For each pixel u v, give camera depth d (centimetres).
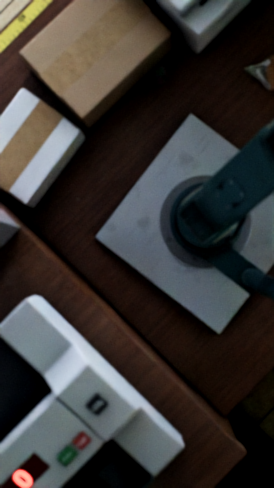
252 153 111.4
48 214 150.9
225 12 140.0
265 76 149.3
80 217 150.7
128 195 148.9
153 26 141.4
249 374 148.6
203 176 144.0
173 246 143.8
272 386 227.5
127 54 141.3
